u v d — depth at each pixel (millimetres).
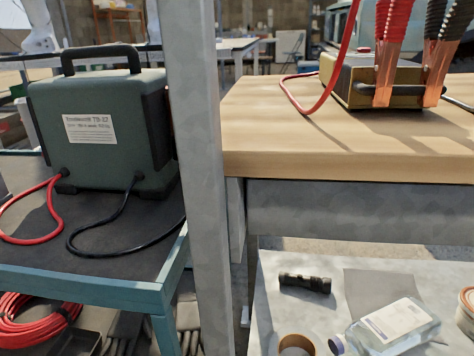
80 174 643
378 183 326
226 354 373
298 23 8586
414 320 613
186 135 243
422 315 623
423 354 612
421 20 1775
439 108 385
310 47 8818
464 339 643
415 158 257
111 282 399
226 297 329
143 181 618
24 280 427
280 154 276
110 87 537
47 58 1555
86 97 555
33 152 921
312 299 765
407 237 350
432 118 346
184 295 918
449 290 755
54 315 823
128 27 7726
